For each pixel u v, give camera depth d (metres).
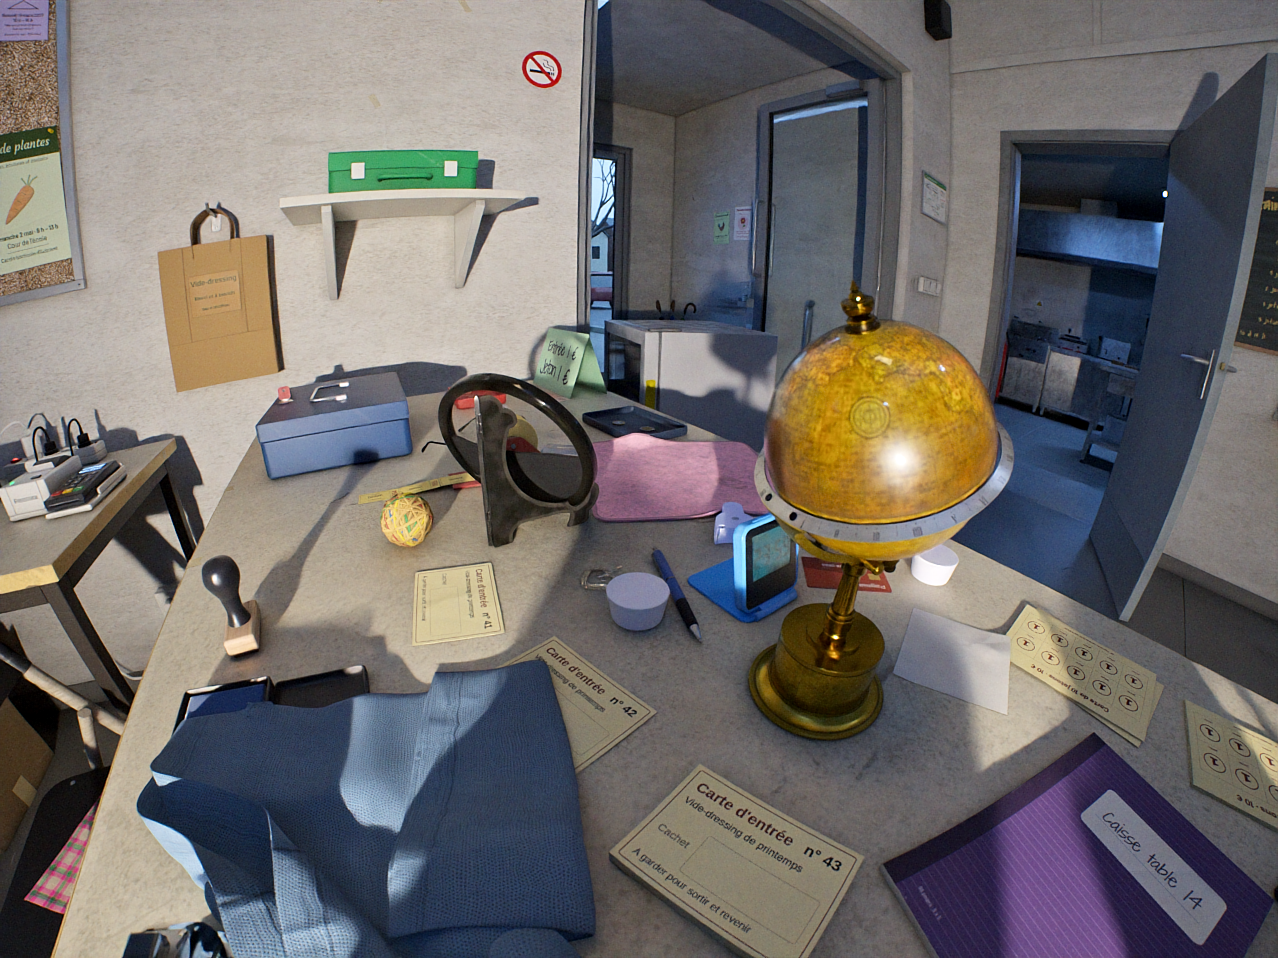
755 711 0.287
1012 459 0.187
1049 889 0.135
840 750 0.251
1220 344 0.857
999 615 0.359
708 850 0.189
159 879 0.126
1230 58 0.788
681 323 1.692
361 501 0.554
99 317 0.650
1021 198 4.391
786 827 0.198
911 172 1.974
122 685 0.440
